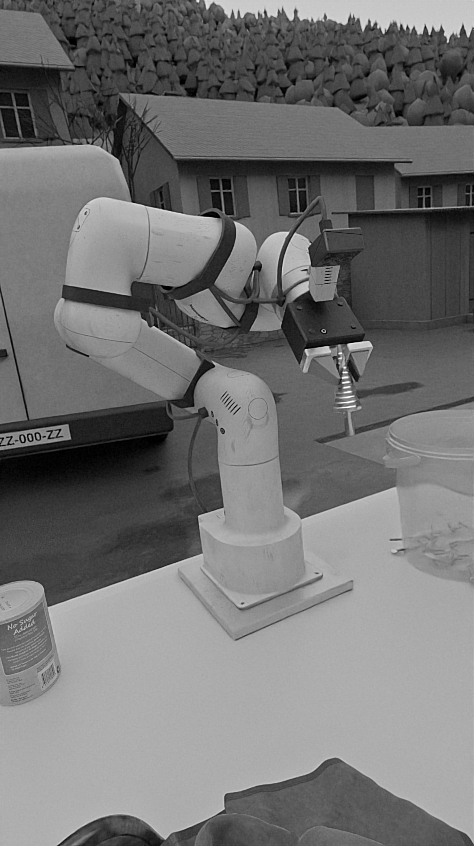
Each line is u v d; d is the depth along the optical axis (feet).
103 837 1.060
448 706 1.636
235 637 2.031
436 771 1.434
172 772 1.511
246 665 1.898
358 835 1.234
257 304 2.164
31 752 1.631
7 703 1.826
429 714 1.614
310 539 2.754
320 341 1.859
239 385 2.074
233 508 2.210
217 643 2.030
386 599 2.190
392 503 3.074
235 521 2.223
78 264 1.731
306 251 2.046
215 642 2.037
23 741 1.675
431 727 1.569
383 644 1.931
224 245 1.864
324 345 1.884
